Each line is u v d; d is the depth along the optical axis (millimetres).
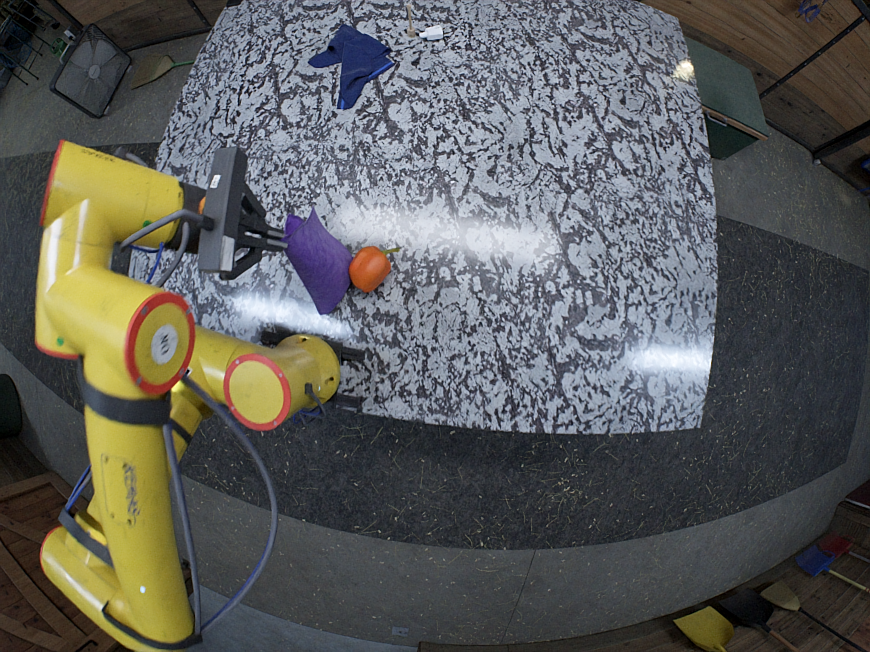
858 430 1285
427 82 764
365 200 723
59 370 1353
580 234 716
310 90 762
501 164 736
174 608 151
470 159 737
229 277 358
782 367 1402
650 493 1321
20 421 1222
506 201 724
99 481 146
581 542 1288
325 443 1363
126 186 223
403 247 709
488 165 735
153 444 186
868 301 1456
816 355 1405
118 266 1460
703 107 1165
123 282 191
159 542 167
